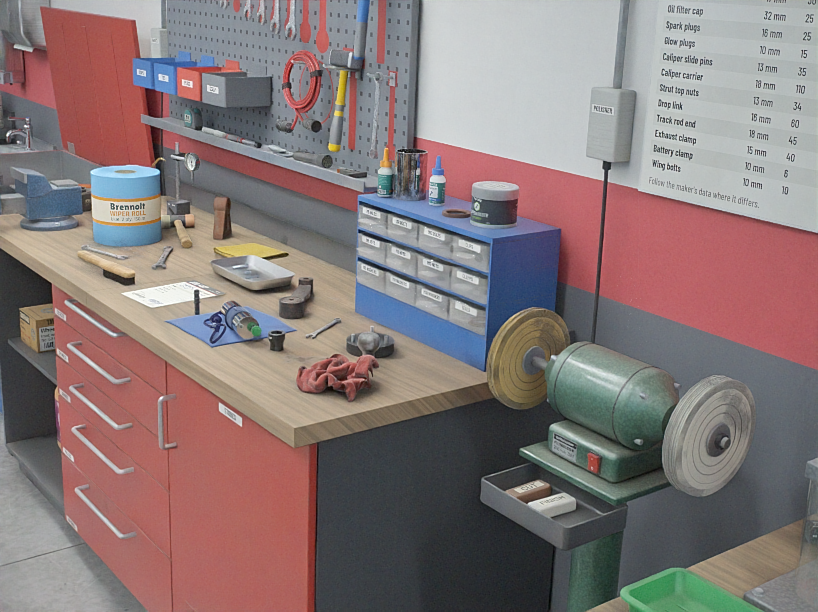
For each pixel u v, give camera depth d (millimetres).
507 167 2516
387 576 2265
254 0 3242
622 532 2015
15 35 4699
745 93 1961
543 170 2423
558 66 2342
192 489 2521
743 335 2060
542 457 1994
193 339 2459
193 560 2575
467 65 2576
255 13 3248
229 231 3400
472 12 2535
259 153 3122
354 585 2216
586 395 1910
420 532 2289
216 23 3447
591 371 1920
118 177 3164
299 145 3157
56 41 4391
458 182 2664
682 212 2133
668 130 2111
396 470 2204
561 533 1817
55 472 3586
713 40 1999
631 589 1463
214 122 3553
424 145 2750
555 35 2336
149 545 2786
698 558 2227
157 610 2807
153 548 2767
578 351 1971
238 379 2236
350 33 2875
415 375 2297
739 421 1809
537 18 2371
